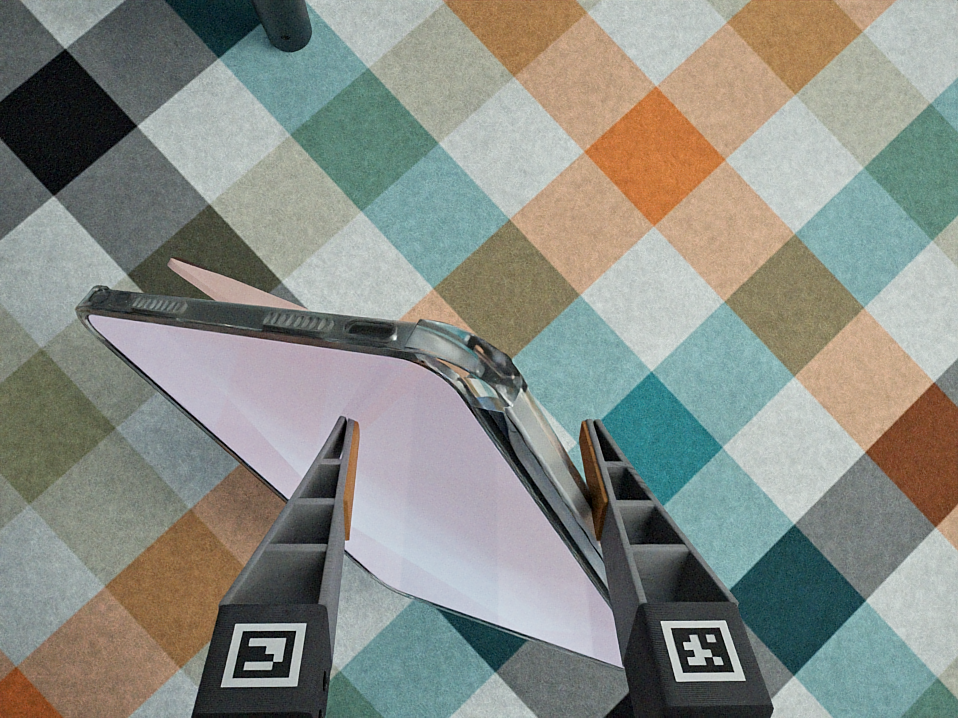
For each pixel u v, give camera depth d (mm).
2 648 401
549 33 447
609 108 446
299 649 147
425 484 229
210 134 429
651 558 176
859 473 440
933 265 453
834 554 435
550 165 441
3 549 405
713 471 434
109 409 414
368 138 435
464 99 441
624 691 421
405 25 442
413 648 415
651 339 438
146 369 252
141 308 214
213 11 435
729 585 430
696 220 445
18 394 411
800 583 433
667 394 436
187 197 426
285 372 204
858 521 438
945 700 433
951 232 455
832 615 433
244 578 161
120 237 421
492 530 237
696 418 436
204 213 426
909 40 462
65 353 415
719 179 448
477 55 443
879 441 442
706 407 437
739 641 155
